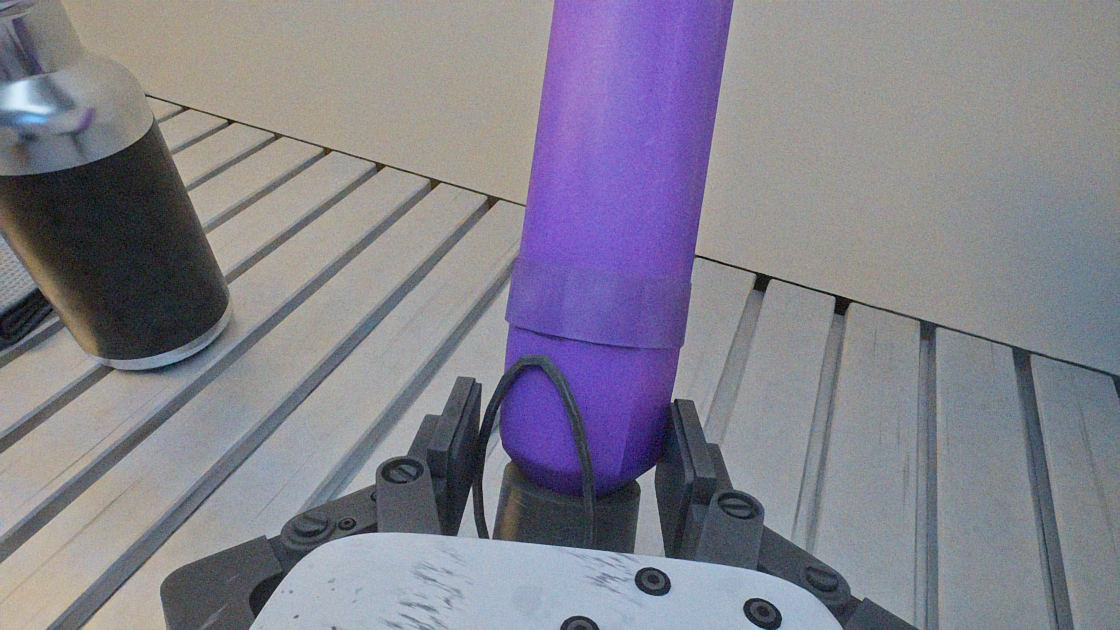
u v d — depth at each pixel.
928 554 0.270
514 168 0.418
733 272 0.390
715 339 0.345
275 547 0.130
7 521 0.252
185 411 0.294
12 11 0.214
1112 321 0.322
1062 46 0.262
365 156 0.468
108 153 0.243
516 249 0.397
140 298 0.280
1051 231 0.307
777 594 0.110
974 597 0.247
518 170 0.417
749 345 0.350
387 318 0.346
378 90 0.424
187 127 0.492
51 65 0.228
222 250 0.383
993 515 0.273
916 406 0.317
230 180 0.440
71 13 0.504
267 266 0.374
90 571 0.239
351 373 0.316
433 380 0.315
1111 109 0.268
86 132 0.234
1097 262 0.308
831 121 0.317
